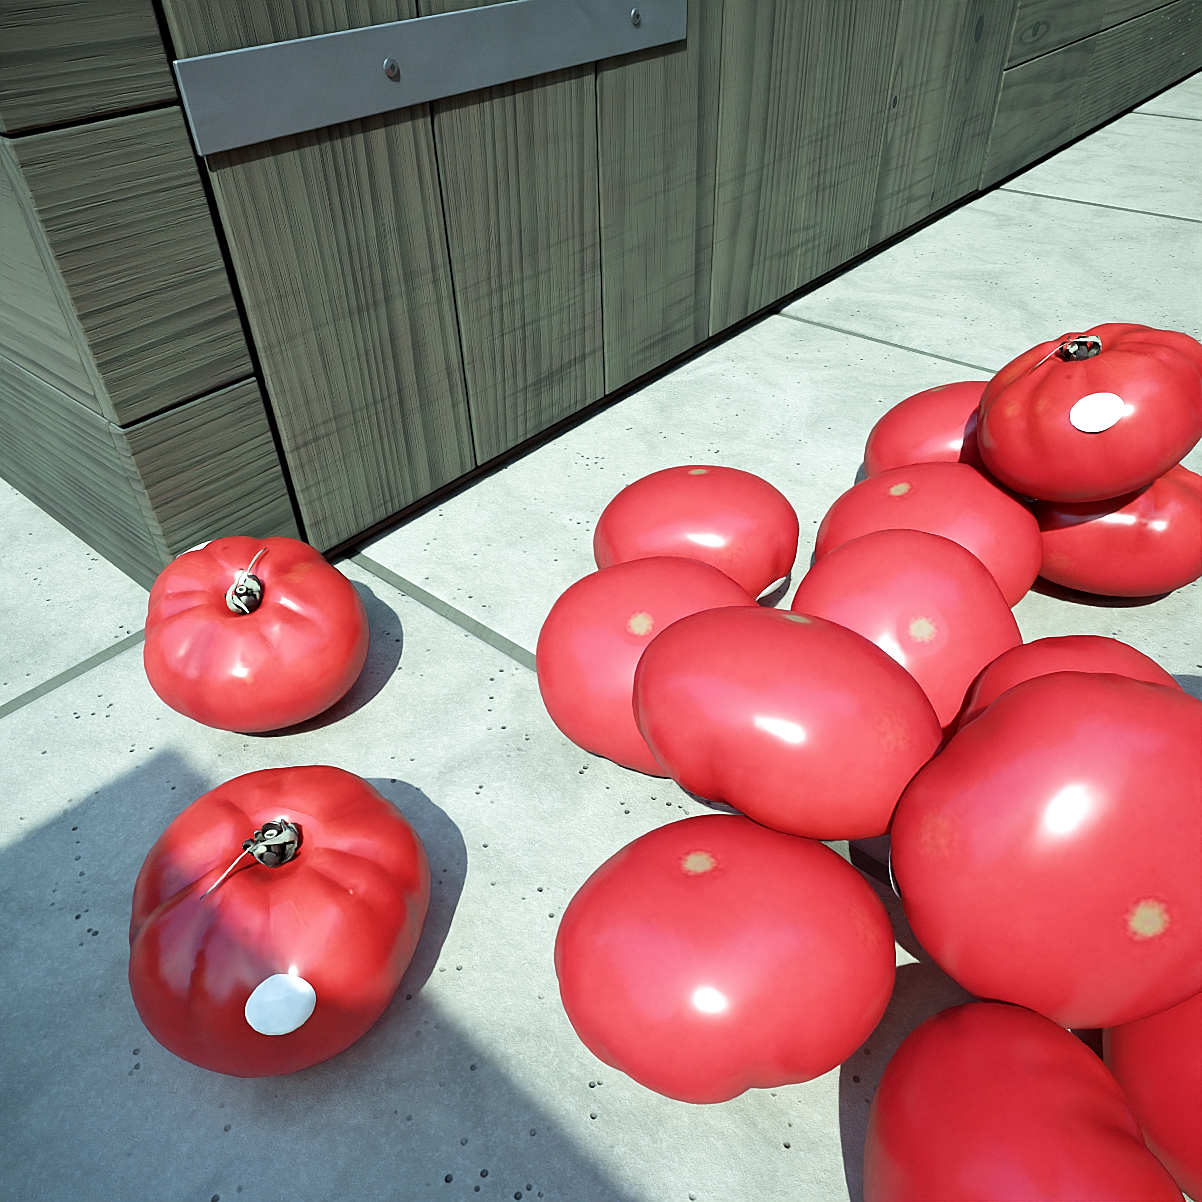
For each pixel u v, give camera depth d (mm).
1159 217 981
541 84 514
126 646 501
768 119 684
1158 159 1150
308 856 312
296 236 441
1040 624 488
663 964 272
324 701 421
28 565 559
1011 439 424
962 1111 215
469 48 468
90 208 370
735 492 456
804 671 294
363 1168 297
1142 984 247
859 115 777
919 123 862
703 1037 263
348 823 322
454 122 482
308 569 438
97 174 367
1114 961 244
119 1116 312
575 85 533
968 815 254
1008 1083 215
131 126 369
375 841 319
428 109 467
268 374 459
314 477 504
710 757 296
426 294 512
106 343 395
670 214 643
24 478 573
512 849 390
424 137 472
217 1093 316
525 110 513
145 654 414
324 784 336
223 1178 296
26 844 399
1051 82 1060
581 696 389
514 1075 318
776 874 290
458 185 499
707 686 297
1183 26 1349
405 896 317
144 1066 324
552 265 576
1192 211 995
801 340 771
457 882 378
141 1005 291
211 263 415
